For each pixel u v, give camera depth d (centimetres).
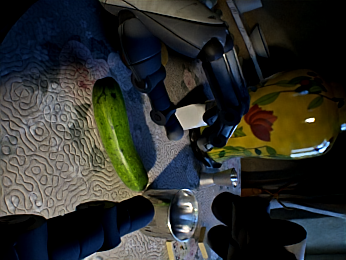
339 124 33.8
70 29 27.0
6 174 17.3
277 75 40.4
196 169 48.2
